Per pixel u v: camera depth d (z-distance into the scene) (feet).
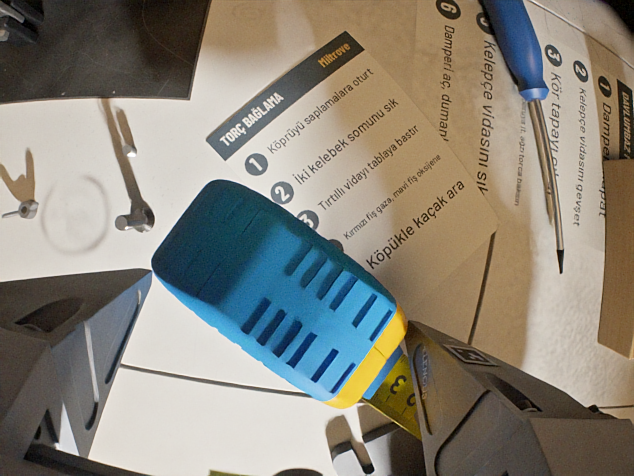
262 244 0.304
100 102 0.655
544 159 0.664
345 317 0.308
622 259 0.635
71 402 0.209
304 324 0.304
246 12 0.616
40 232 0.710
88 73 0.617
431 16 0.606
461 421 0.264
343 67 0.638
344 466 0.774
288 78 0.645
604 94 0.614
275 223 0.305
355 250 0.711
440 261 0.712
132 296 0.320
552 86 0.624
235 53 0.637
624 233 0.617
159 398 0.782
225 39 0.630
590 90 0.616
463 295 0.730
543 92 0.565
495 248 0.708
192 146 0.676
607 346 0.703
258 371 0.766
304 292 0.304
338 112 0.657
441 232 0.700
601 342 0.728
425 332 0.363
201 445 0.805
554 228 0.695
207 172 0.687
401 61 0.634
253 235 0.306
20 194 0.692
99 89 0.625
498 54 0.617
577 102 0.627
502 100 0.641
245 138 0.671
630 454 0.170
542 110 0.594
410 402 0.522
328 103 0.654
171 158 0.681
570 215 0.687
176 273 0.316
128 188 0.693
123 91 0.627
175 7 0.590
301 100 0.654
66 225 0.707
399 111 0.653
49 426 0.184
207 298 0.304
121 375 0.772
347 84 0.645
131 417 0.793
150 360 0.764
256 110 0.659
